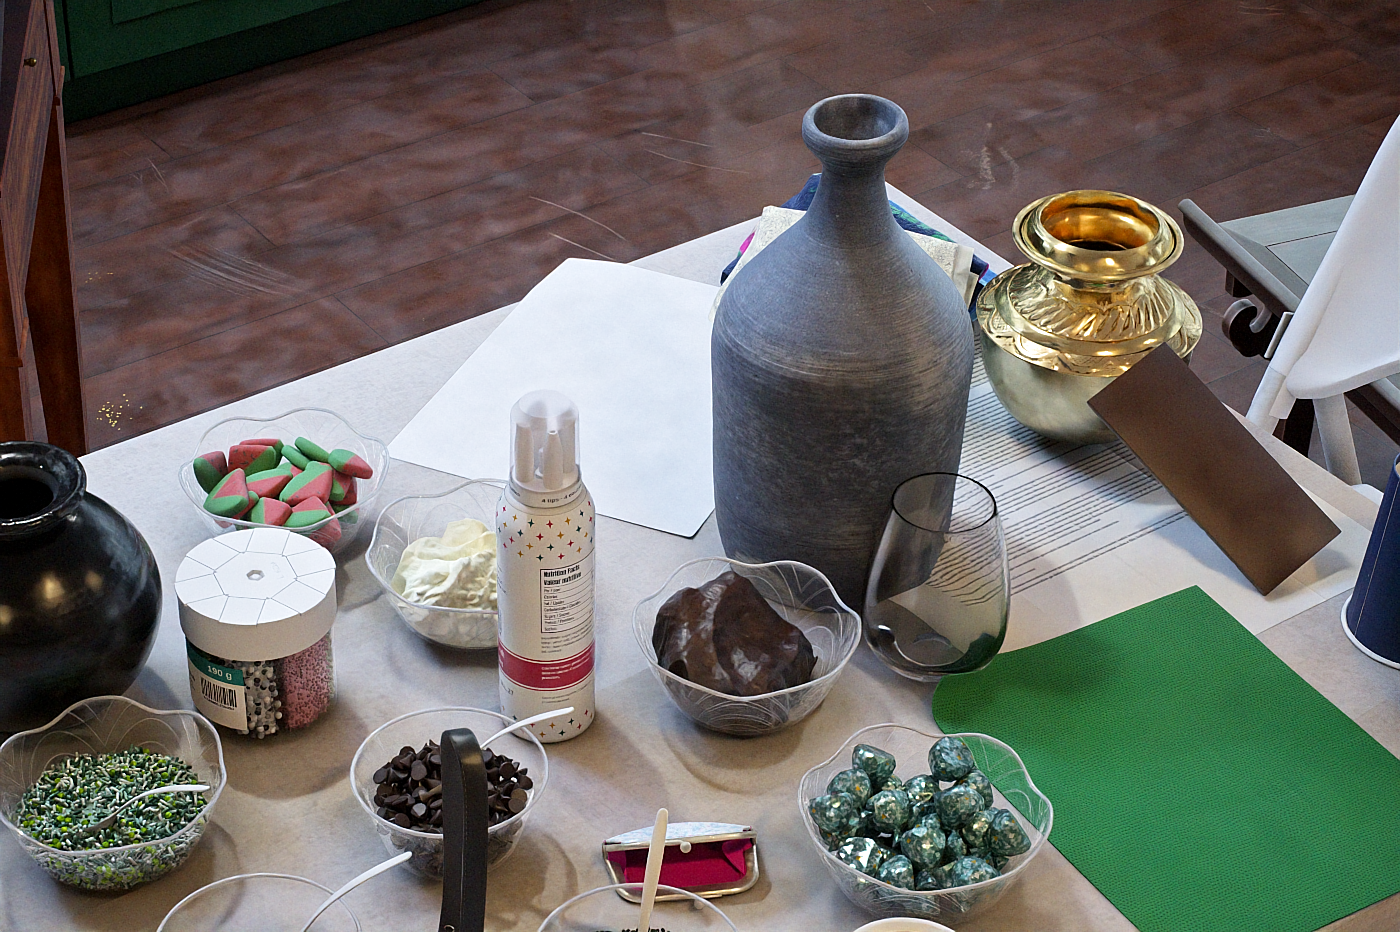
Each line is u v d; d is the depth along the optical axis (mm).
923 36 4051
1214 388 3362
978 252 2148
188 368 3351
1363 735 1718
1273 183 3744
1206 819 1656
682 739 1704
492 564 1758
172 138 3777
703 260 2131
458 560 1751
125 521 1678
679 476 1913
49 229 2747
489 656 1761
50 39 2639
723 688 1676
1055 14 4114
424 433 1946
